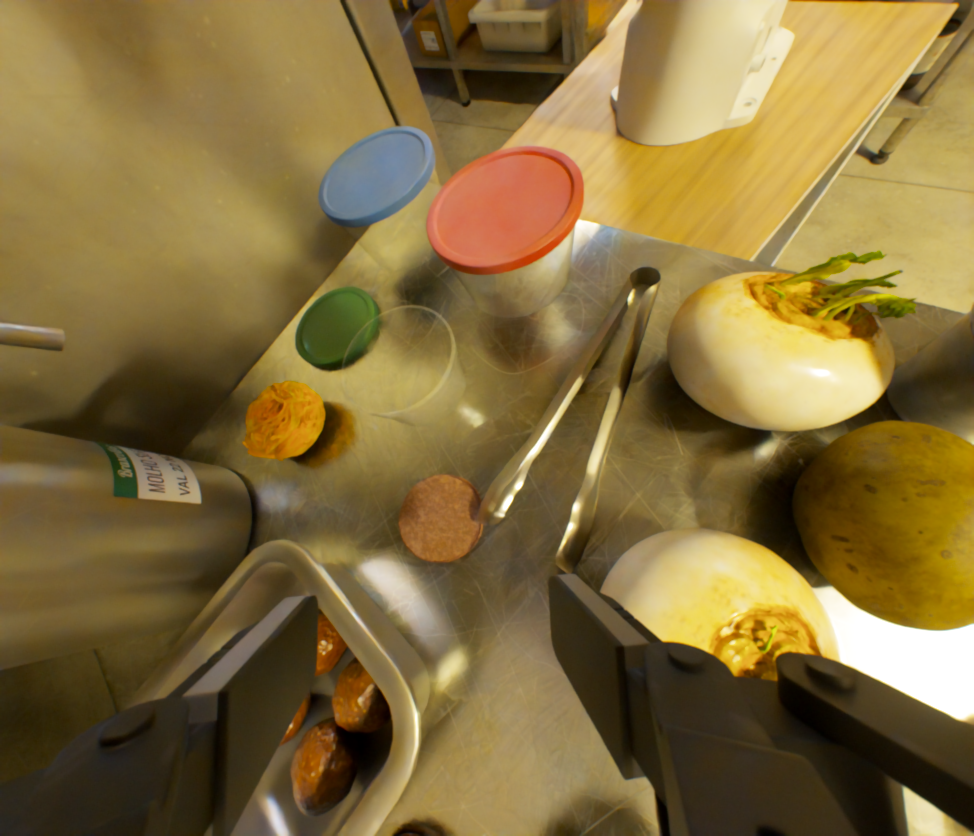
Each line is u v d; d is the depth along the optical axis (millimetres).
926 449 142
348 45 341
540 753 192
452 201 264
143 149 271
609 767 182
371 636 179
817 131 357
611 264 291
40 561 180
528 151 256
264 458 328
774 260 669
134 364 332
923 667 163
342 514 282
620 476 231
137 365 334
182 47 261
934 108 1143
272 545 216
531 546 232
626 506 223
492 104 1875
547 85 1793
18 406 285
